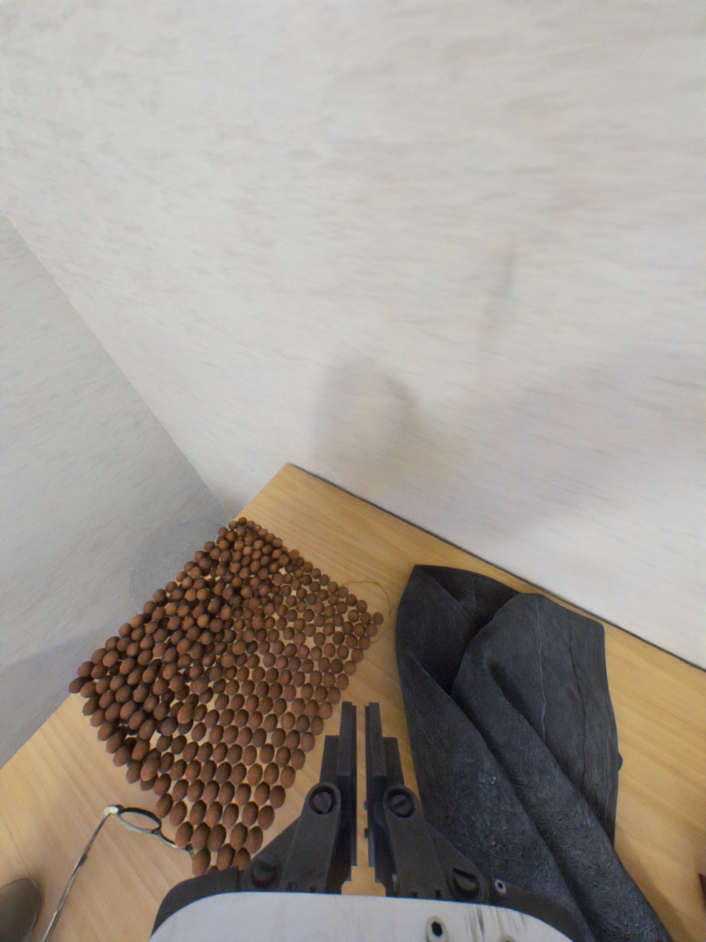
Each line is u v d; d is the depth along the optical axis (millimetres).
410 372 211
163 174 208
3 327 411
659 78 90
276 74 138
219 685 177
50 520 552
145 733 161
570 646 265
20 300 414
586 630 274
